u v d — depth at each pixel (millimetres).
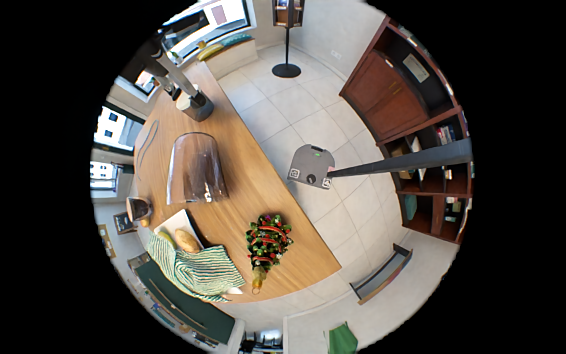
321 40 671
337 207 973
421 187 519
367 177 987
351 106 1020
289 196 228
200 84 250
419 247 475
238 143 234
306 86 1047
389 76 340
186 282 107
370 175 987
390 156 877
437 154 64
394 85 359
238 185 229
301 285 213
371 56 321
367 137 1010
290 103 1031
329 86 1049
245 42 670
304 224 224
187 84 94
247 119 1023
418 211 752
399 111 482
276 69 1040
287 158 999
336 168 992
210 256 192
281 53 1101
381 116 715
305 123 1017
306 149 840
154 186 230
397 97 414
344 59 738
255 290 211
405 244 787
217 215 226
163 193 229
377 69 387
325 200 977
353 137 1011
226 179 230
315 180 812
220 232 223
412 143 539
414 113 339
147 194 228
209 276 150
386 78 381
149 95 521
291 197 228
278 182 229
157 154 237
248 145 234
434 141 307
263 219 185
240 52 807
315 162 835
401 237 924
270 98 1037
